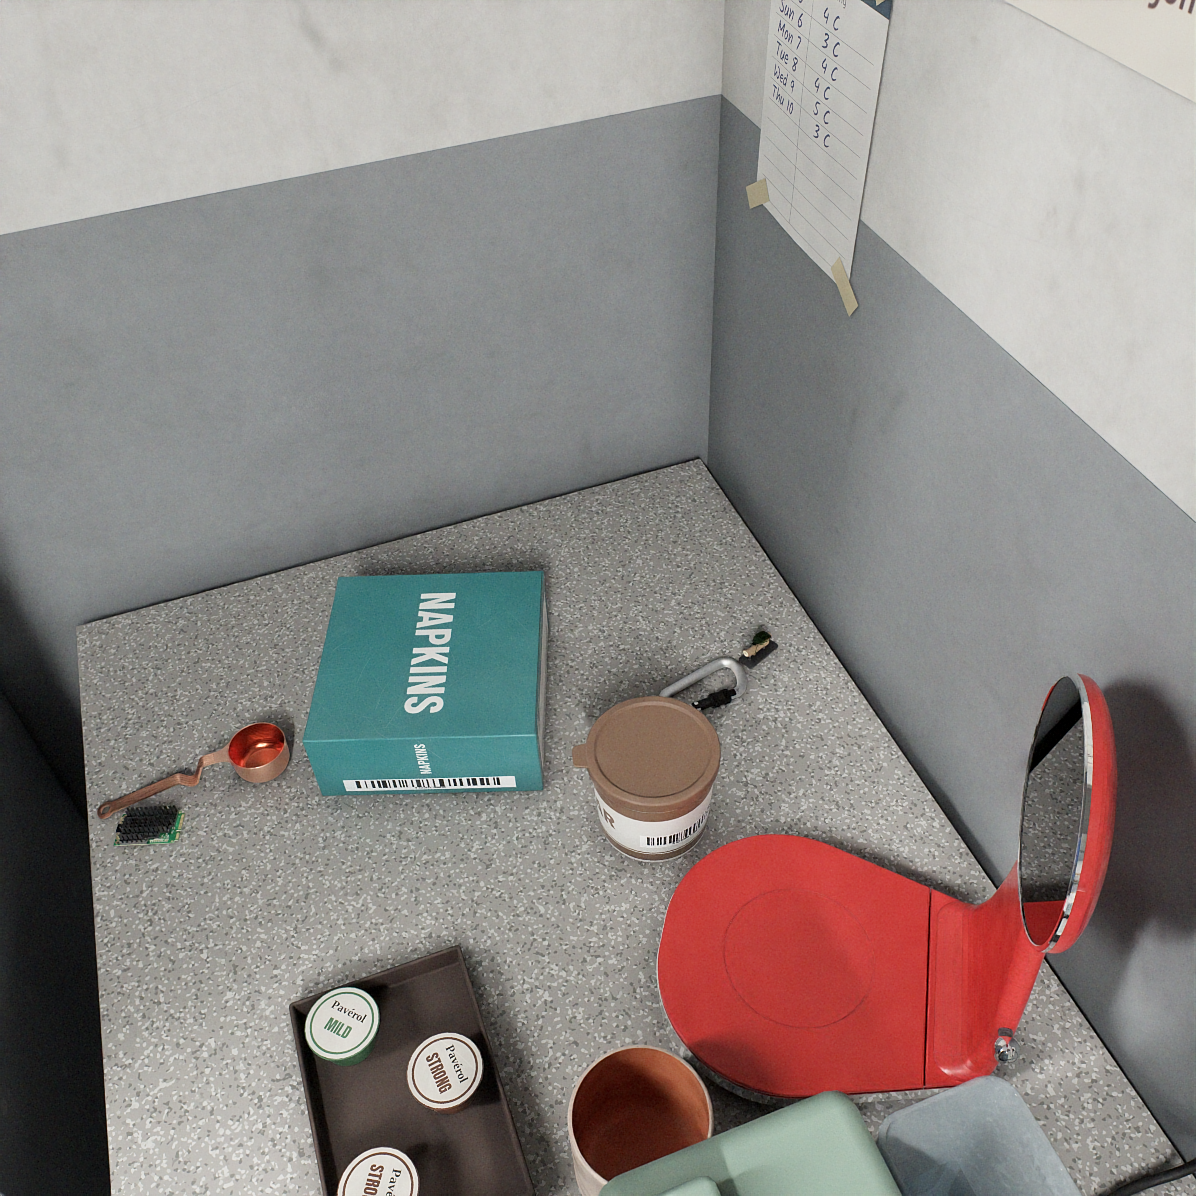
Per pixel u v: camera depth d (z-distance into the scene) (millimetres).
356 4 775
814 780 872
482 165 882
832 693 930
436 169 871
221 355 912
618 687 943
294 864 839
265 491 1013
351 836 854
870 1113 702
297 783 889
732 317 1013
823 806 856
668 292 1021
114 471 948
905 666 880
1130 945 697
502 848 842
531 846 842
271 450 987
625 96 885
